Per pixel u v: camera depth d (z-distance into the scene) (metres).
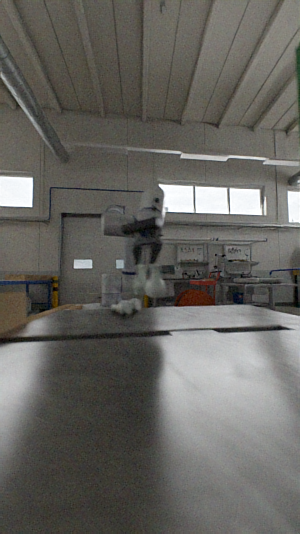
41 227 3.550
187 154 3.188
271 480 0.085
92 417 0.125
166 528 0.069
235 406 0.134
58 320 0.425
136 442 0.105
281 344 0.258
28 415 0.127
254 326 0.359
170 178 3.905
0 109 3.557
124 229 0.421
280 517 0.072
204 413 0.127
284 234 4.169
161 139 3.920
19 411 0.131
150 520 0.071
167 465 0.092
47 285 3.516
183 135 3.984
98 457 0.097
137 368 0.192
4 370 0.191
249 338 0.285
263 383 0.163
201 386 0.159
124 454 0.098
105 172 3.746
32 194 3.558
